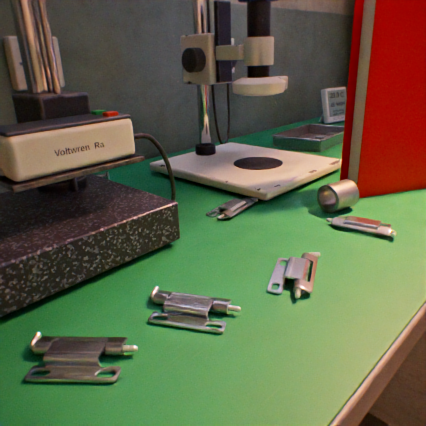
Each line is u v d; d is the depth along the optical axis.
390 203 0.603
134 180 0.766
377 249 0.465
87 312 0.369
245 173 0.699
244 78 0.686
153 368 0.299
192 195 0.671
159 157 0.937
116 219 0.428
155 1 0.860
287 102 1.300
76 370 0.296
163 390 0.279
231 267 0.438
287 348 0.314
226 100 1.091
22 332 0.345
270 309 0.363
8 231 0.408
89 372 0.293
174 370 0.296
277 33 1.181
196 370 0.296
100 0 0.772
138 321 0.353
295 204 0.613
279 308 0.364
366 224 0.507
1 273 0.342
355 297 0.376
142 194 0.504
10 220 0.436
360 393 0.275
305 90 1.360
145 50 0.870
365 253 0.457
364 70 0.586
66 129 0.393
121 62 0.835
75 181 0.522
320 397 0.268
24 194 0.522
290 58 1.256
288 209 0.595
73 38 0.752
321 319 0.347
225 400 0.269
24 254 0.357
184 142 1.016
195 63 0.721
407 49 0.562
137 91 0.880
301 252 0.465
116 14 0.802
